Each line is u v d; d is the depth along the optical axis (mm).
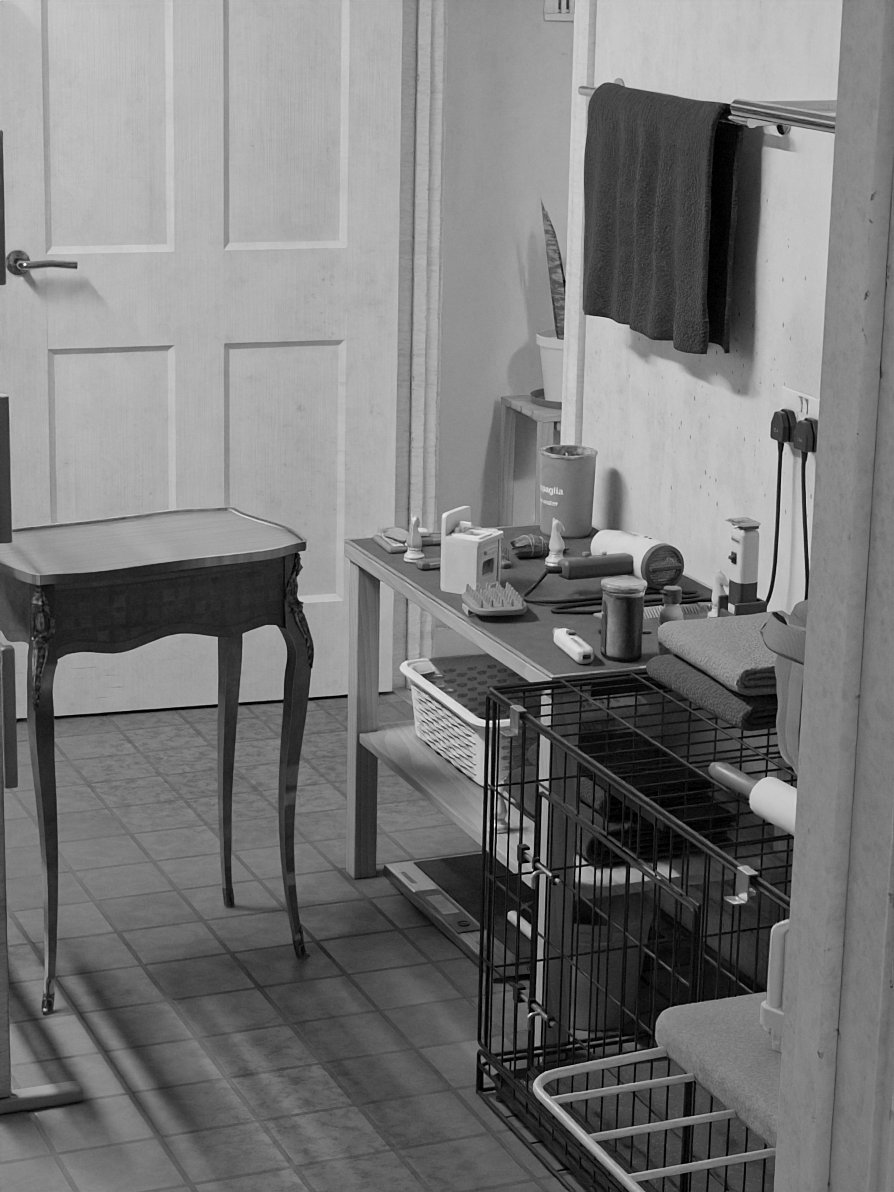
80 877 4795
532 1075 3767
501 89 5884
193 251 5503
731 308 4326
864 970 1442
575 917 4304
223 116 5450
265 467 5672
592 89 4572
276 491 5694
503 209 5958
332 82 5506
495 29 5843
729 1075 2031
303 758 5463
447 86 5834
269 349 5615
